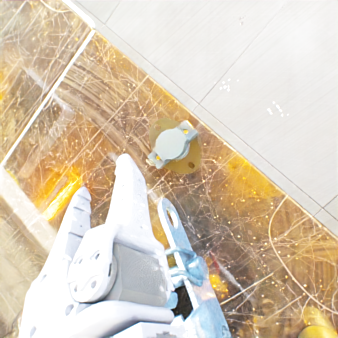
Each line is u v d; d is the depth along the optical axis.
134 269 0.098
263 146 0.875
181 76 0.967
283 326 0.202
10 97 0.293
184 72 0.963
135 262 0.101
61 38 0.268
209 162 0.219
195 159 0.211
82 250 0.098
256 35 0.878
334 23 0.803
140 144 0.240
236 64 0.901
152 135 0.223
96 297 0.084
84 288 0.086
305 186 0.835
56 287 0.094
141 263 0.104
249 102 0.888
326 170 0.815
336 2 0.800
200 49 0.942
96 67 0.255
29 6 0.282
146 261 0.108
